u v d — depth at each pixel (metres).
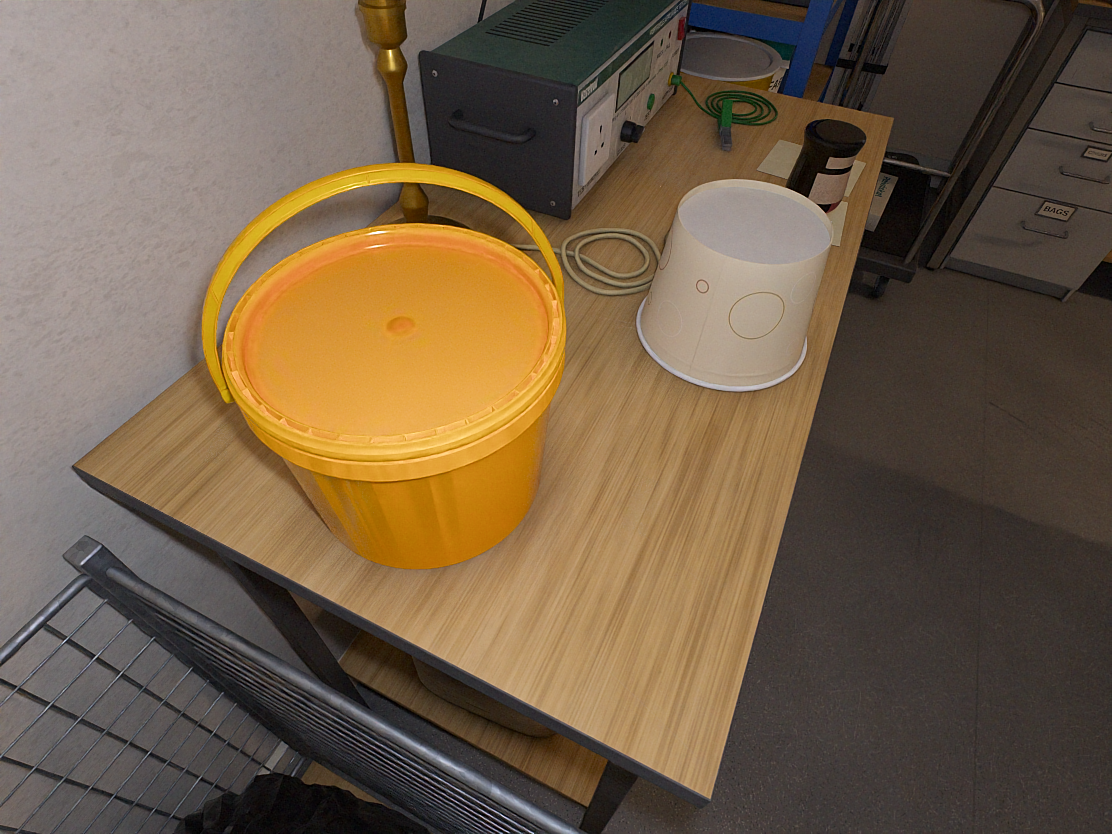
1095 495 1.651
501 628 0.458
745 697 1.291
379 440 0.349
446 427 0.354
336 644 1.171
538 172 0.769
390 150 0.812
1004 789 1.196
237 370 0.377
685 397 0.614
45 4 0.427
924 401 1.855
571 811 1.151
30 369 0.501
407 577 0.482
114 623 0.670
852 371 1.928
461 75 0.724
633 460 0.562
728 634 0.460
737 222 0.585
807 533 1.549
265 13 0.580
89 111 0.475
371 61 0.725
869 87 2.492
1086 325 2.107
